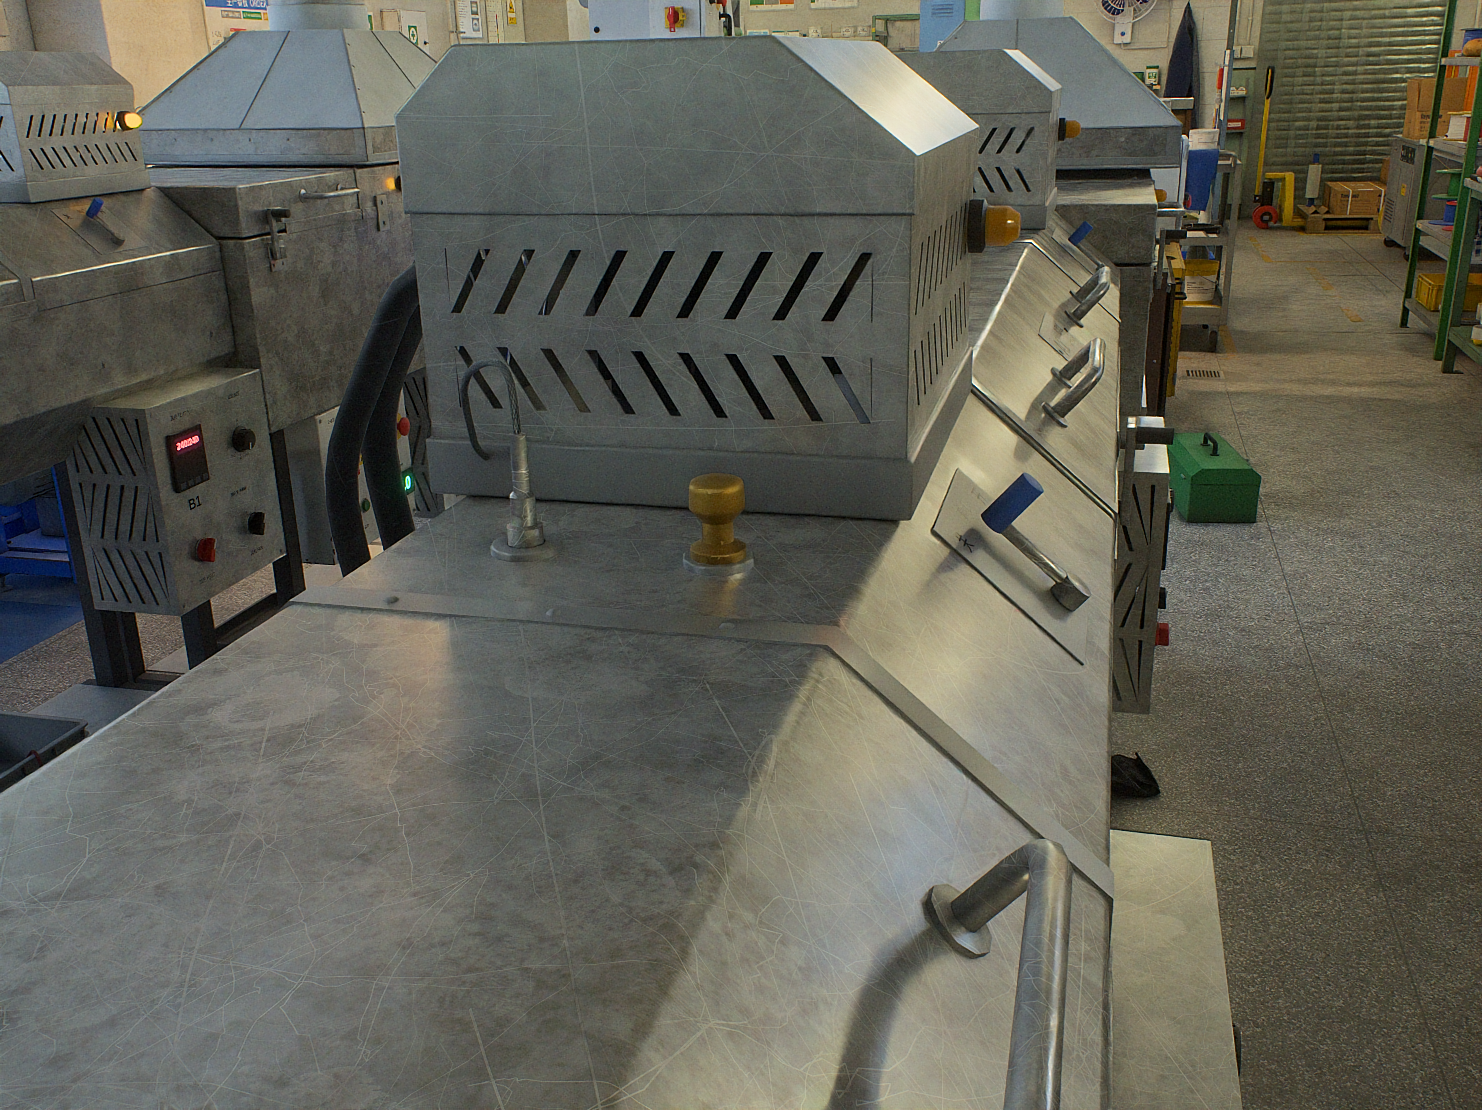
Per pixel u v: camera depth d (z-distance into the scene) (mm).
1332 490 4381
